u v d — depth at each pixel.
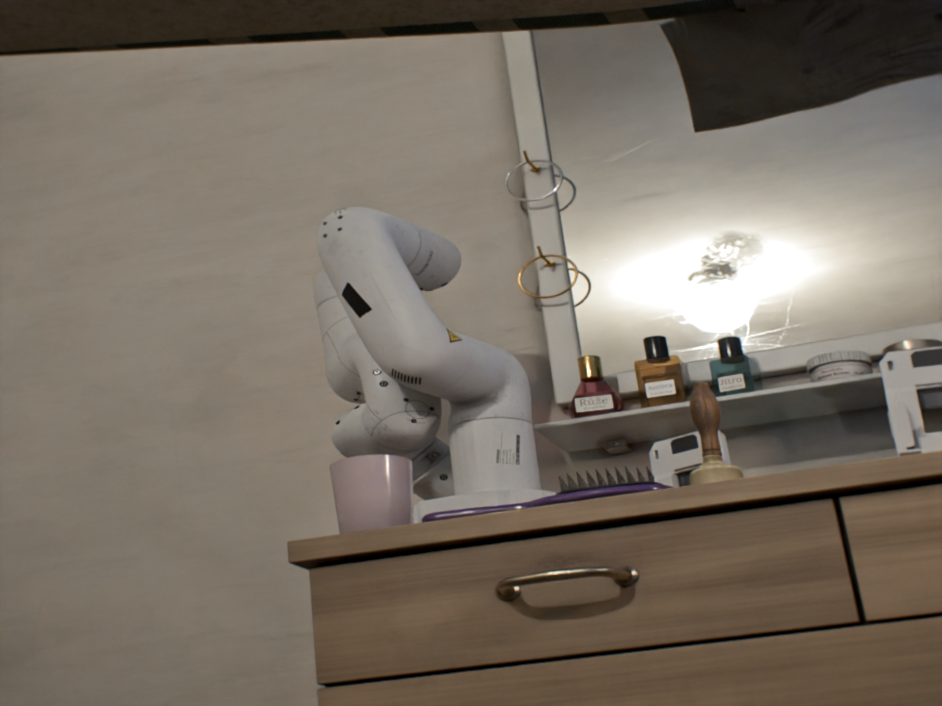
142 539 2.173
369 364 1.842
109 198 2.414
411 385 1.749
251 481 2.159
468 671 1.490
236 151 2.380
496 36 2.325
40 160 2.482
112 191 2.418
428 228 2.233
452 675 1.492
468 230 2.213
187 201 2.370
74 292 2.366
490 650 1.491
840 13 0.775
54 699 2.119
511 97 2.277
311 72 2.396
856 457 1.935
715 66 0.780
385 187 2.280
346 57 2.388
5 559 2.223
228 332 2.261
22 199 2.462
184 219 2.359
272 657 2.053
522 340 2.124
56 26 0.739
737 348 1.956
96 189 2.428
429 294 2.192
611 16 0.769
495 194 2.223
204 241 2.334
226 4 0.731
